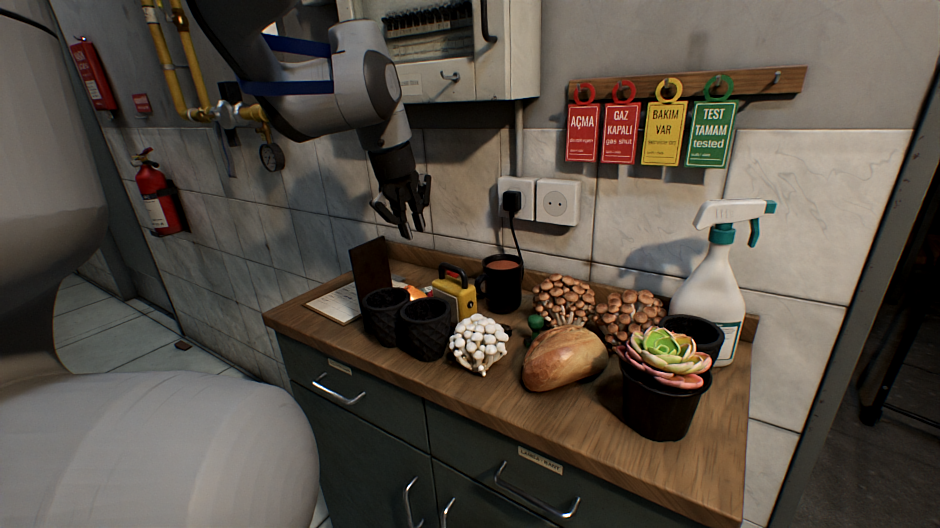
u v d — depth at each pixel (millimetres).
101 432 150
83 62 1792
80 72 1853
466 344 687
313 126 557
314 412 980
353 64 520
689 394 482
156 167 1706
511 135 839
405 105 962
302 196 1327
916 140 521
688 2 603
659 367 507
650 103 655
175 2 1184
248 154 1413
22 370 191
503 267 838
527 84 726
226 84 1175
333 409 915
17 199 139
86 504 137
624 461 509
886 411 1712
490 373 679
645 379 528
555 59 737
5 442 149
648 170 718
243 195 1536
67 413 157
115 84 1801
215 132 1295
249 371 2196
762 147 617
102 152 2445
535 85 752
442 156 955
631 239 780
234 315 2022
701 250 718
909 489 1396
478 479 699
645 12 637
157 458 146
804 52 555
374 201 707
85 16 1718
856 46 526
